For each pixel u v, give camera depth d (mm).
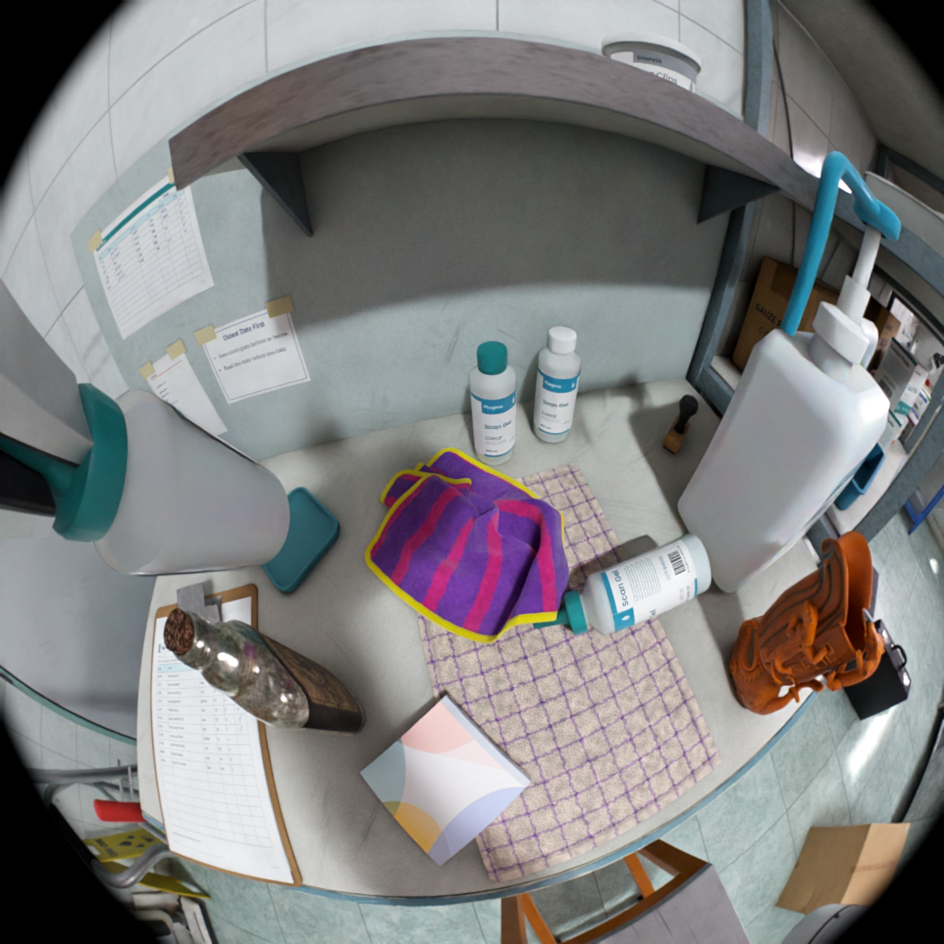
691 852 442
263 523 125
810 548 432
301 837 131
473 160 258
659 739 201
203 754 150
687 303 436
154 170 118
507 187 286
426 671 258
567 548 335
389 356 389
